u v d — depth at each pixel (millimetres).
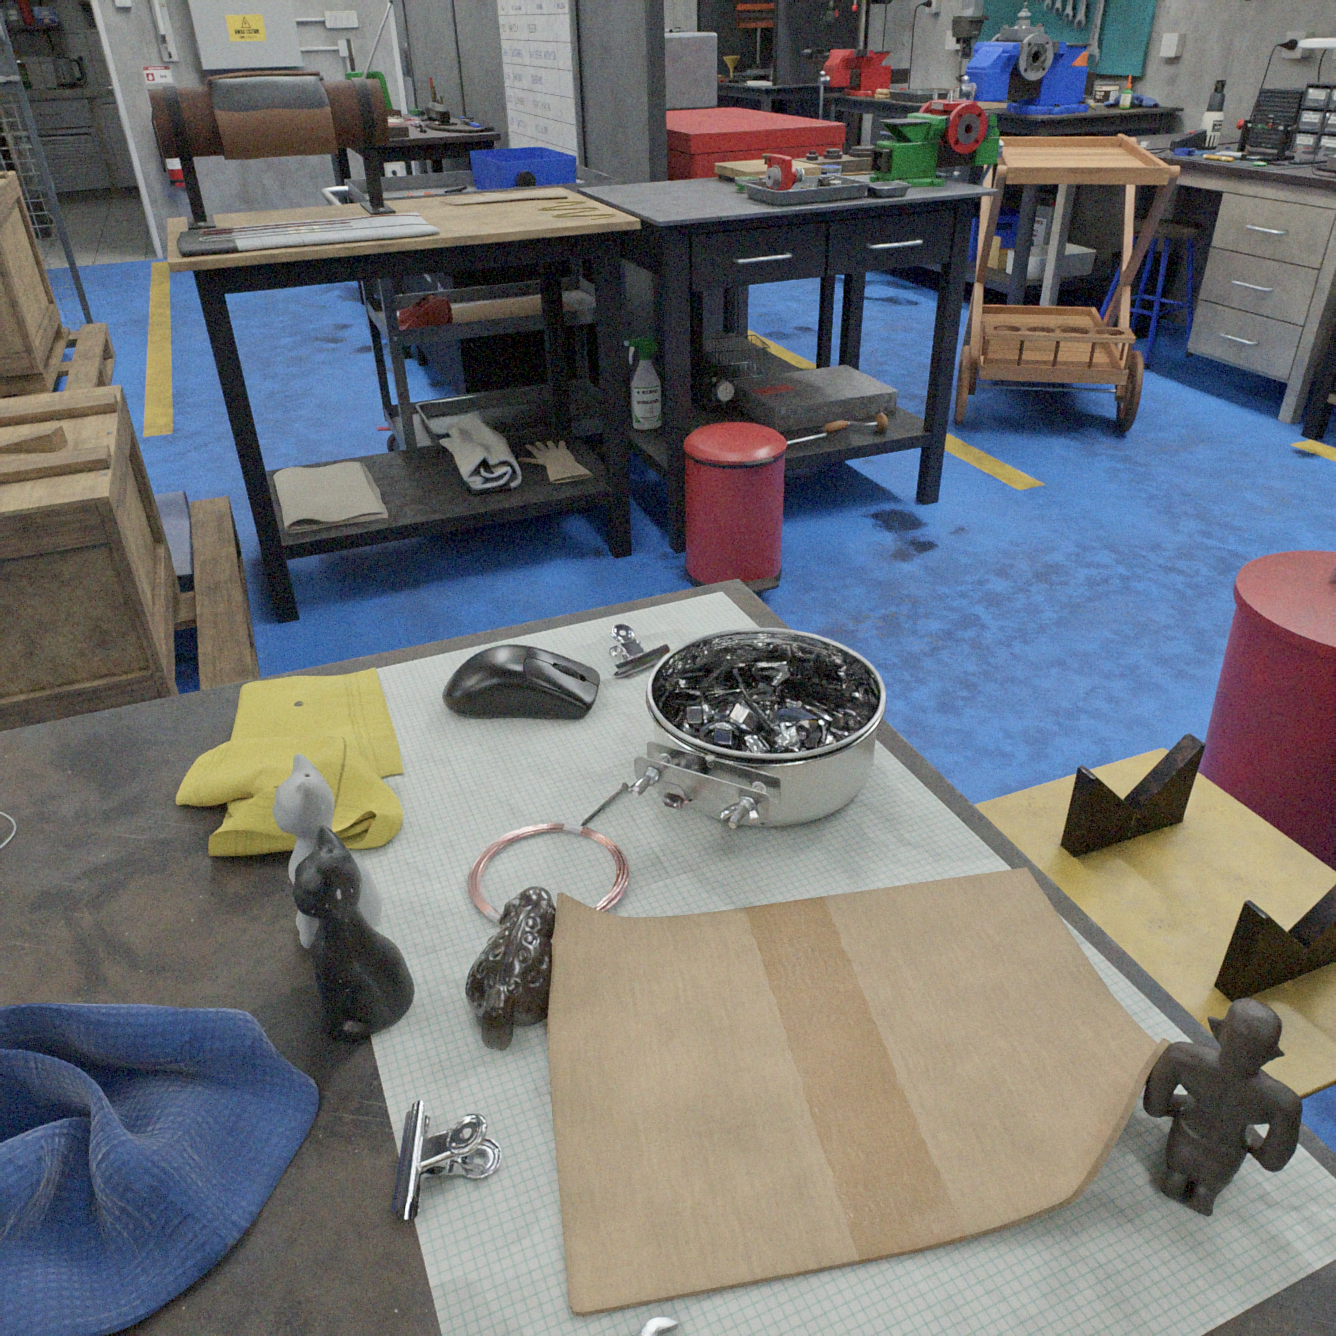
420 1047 547
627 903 632
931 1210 463
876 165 2770
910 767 739
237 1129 504
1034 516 3037
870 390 3122
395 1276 448
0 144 8952
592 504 2760
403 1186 470
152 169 6419
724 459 2477
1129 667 2341
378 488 2797
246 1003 575
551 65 3523
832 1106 508
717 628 910
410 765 754
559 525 3058
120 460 1936
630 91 3010
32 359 3722
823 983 573
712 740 711
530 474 2858
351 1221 469
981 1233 453
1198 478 3250
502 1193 478
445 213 2545
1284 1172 479
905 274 5796
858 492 3216
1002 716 2191
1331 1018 892
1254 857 1061
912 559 2820
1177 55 4477
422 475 2869
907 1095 513
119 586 1792
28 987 588
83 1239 459
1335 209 3346
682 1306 435
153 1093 511
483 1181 483
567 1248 453
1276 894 1017
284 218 2535
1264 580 1678
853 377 3235
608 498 2769
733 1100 512
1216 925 984
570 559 2866
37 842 692
